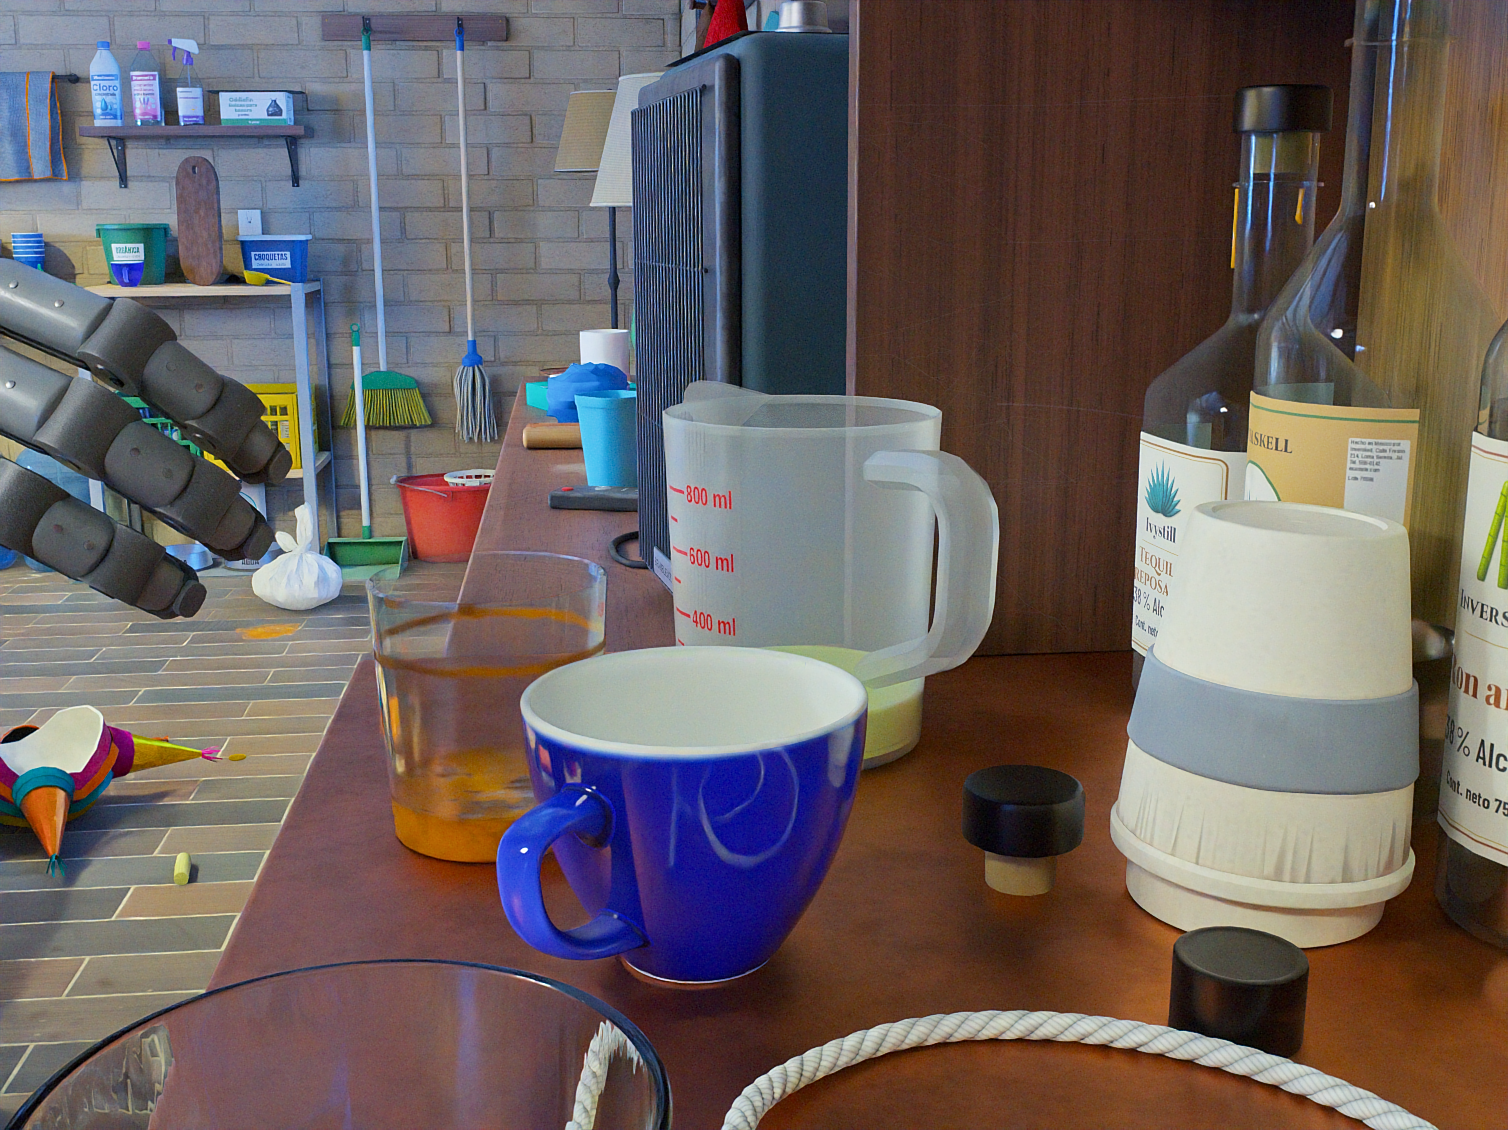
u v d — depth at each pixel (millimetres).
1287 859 446
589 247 5358
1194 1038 395
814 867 426
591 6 5188
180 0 5034
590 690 474
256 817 3011
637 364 1099
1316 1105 377
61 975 2379
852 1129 368
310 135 5095
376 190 5153
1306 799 443
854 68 699
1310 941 456
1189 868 457
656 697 486
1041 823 481
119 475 361
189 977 2374
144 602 374
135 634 4338
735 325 882
